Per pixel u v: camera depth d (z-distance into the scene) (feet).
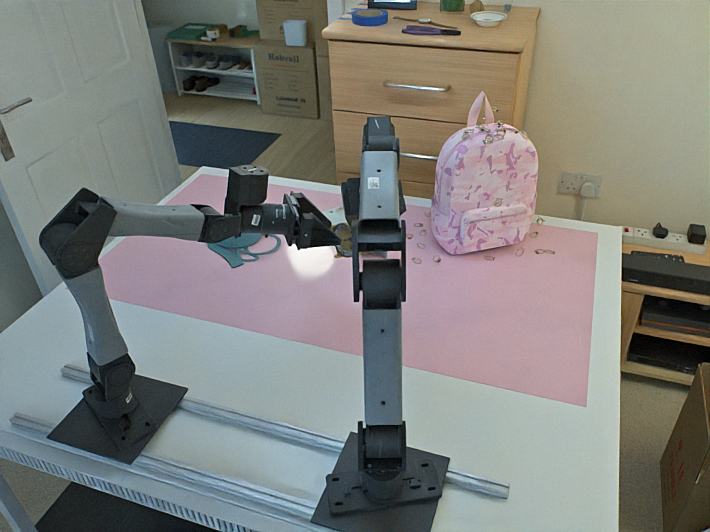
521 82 6.048
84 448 3.655
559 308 4.705
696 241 6.938
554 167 7.500
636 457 6.566
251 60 15.121
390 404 3.074
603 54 6.591
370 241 2.838
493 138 4.779
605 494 3.408
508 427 3.802
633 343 7.419
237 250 5.434
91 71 7.597
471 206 5.035
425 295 4.880
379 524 3.206
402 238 2.811
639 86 6.654
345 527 3.198
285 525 3.320
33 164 6.957
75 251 3.092
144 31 8.574
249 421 3.814
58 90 7.142
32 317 4.798
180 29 15.228
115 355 3.549
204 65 15.465
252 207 3.859
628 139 7.014
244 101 15.459
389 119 3.639
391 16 6.353
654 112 6.755
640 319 6.985
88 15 7.397
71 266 3.111
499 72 5.684
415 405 3.966
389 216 2.885
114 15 7.845
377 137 3.346
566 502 3.374
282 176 12.079
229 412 3.890
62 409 4.021
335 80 6.280
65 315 4.806
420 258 5.296
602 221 7.696
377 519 3.230
